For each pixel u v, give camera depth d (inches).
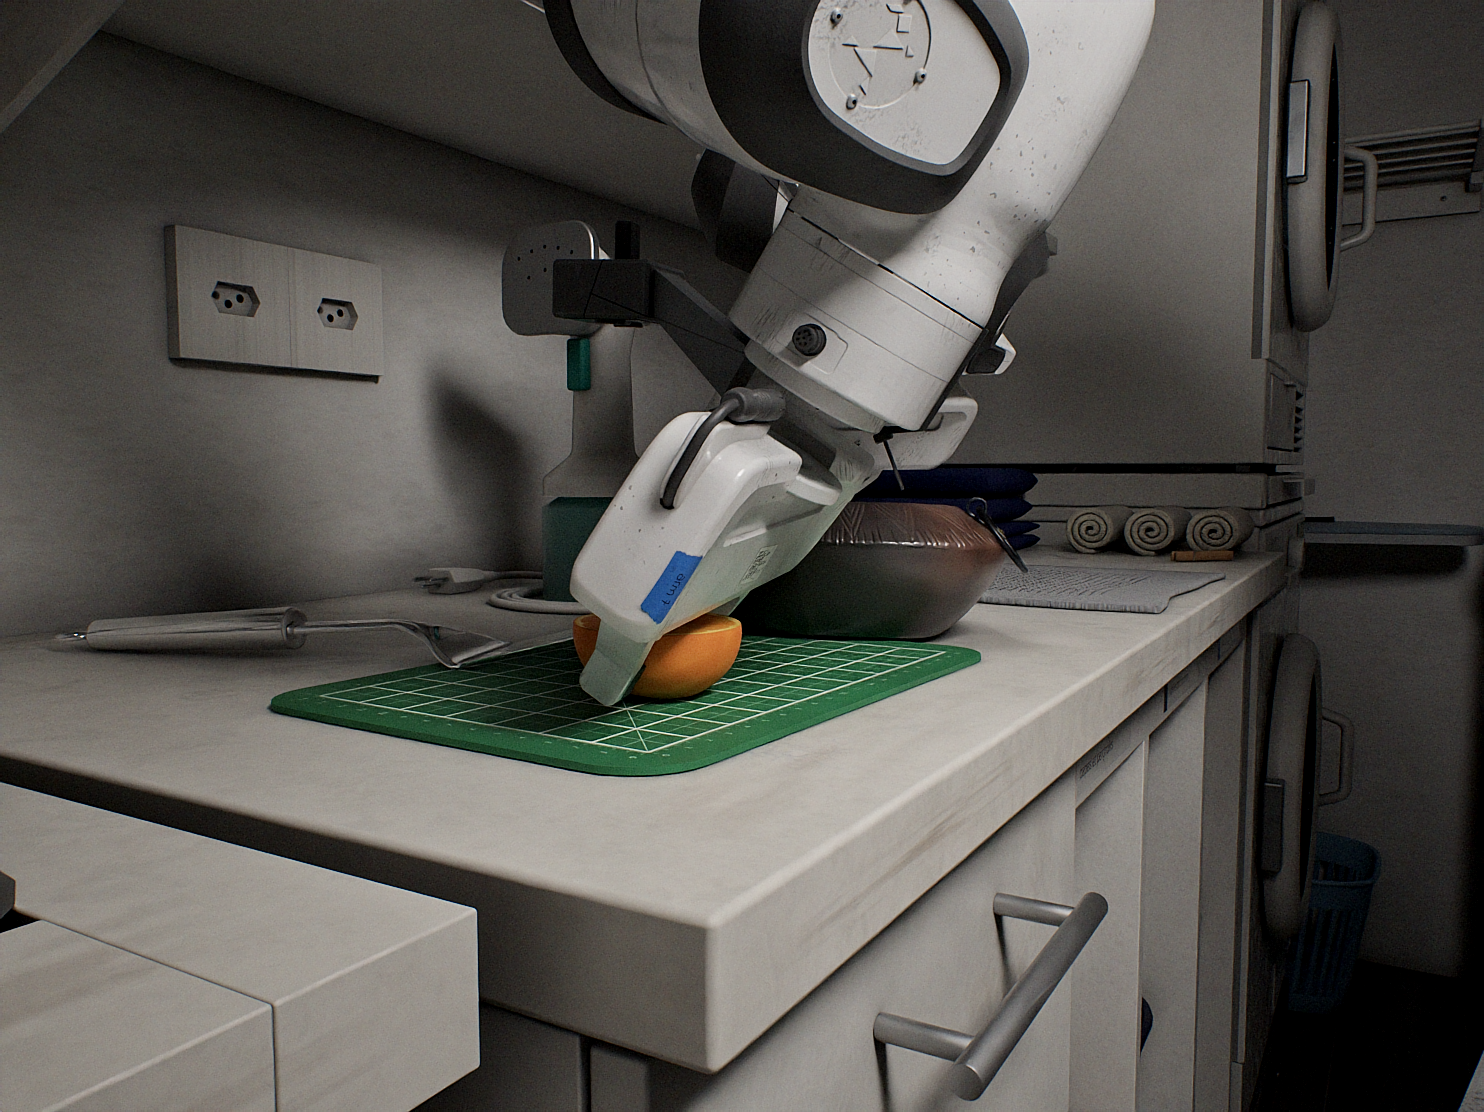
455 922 9.93
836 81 12.81
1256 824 58.47
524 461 42.49
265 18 27.42
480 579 36.68
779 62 12.53
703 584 15.75
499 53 29.74
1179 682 38.95
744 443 15.11
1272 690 70.50
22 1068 7.44
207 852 11.64
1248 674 56.41
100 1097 7.24
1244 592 41.02
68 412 28.05
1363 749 89.68
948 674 21.72
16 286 26.90
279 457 33.31
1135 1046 34.93
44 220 27.39
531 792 13.80
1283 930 62.35
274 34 28.43
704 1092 11.46
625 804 13.30
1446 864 87.30
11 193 26.72
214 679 21.27
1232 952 55.44
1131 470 97.30
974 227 15.42
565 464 32.91
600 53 15.74
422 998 9.62
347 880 10.84
